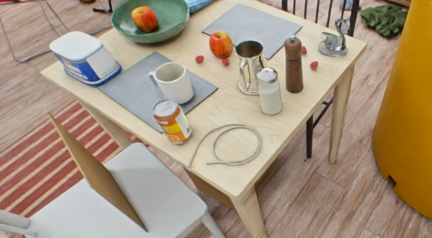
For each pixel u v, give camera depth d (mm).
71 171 1592
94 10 2401
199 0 1134
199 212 1000
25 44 2177
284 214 1483
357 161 1662
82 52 860
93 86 910
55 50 866
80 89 912
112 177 1052
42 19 2349
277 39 1053
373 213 1493
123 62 983
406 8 2513
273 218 1470
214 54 983
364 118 1836
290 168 1630
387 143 1456
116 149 1675
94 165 908
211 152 792
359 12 2470
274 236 1420
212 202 1512
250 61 822
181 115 742
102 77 911
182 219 985
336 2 2548
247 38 1054
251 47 876
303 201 1523
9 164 1610
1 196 1506
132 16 1019
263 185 1570
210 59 998
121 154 1122
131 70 954
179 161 780
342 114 1310
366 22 2393
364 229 1446
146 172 1081
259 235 1094
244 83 834
